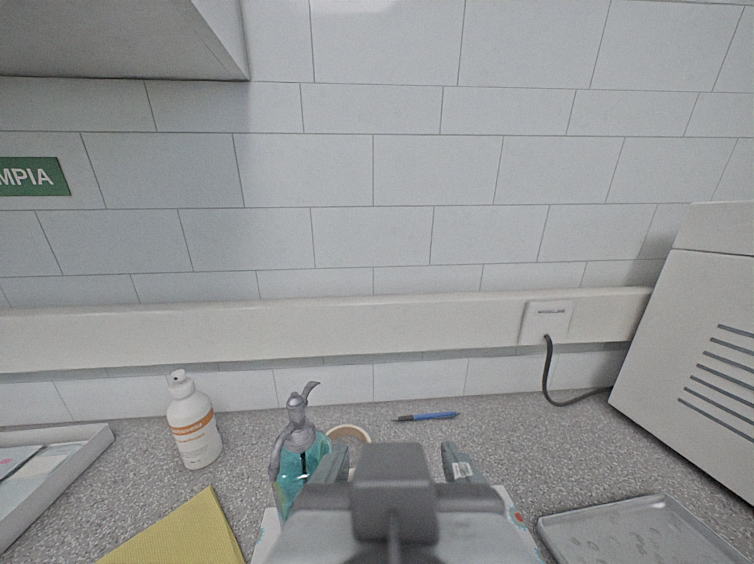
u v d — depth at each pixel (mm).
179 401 352
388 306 394
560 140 370
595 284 459
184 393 350
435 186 379
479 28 317
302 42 309
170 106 320
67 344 375
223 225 375
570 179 390
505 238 415
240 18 296
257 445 421
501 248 421
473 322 416
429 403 509
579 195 400
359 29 309
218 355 401
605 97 355
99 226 362
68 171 336
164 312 370
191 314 374
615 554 279
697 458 361
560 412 482
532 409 490
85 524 315
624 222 422
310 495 116
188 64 280
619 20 326
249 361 459
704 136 384
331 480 147
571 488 349
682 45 340
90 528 311
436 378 506
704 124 378
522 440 424
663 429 400
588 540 291
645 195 409
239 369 463
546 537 285
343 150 353
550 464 383
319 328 398
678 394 380
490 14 313
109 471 381
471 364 500
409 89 334
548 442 419
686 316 367
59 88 306
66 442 426
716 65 352
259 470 380
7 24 219
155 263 386
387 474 92
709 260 342
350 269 413
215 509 322
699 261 352
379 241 401
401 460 102
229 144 340
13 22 217
